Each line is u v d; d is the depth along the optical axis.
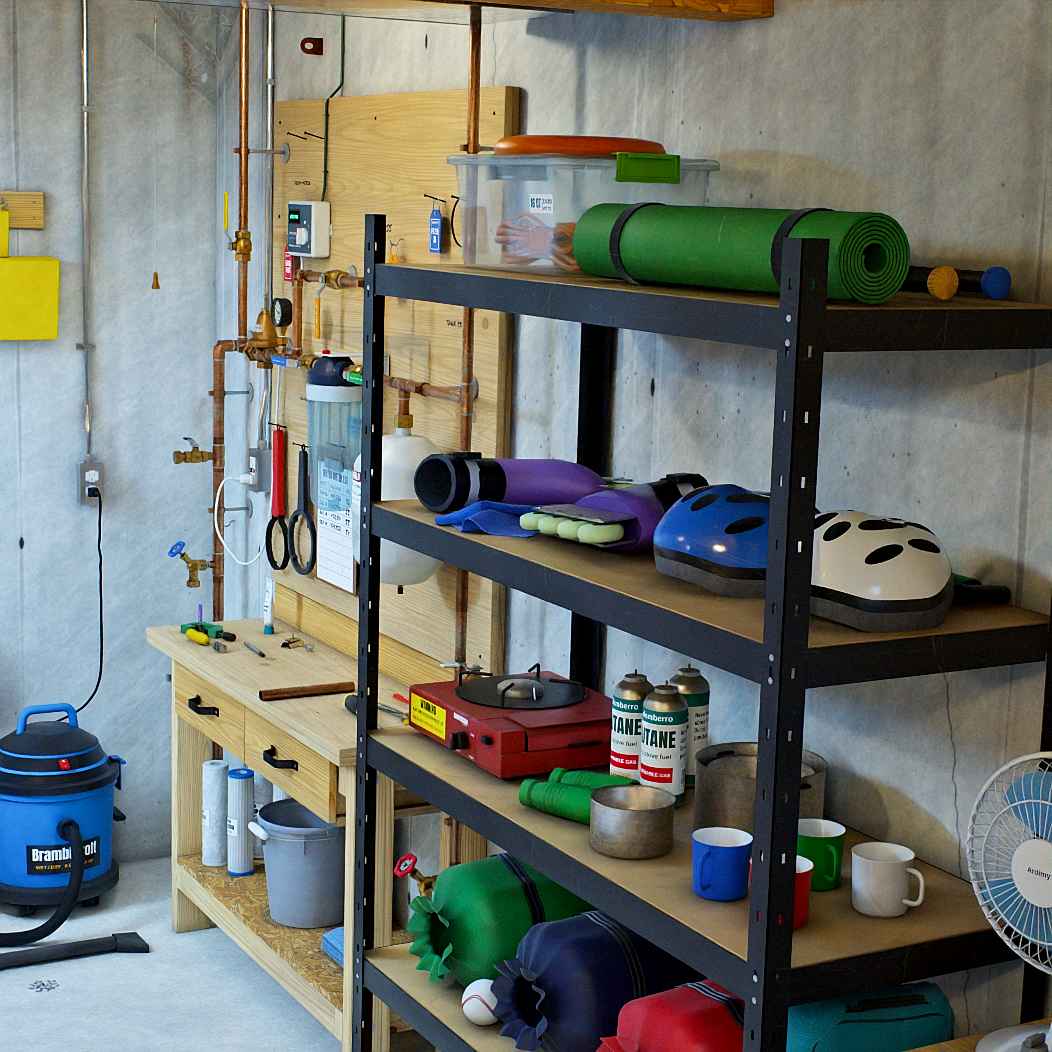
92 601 5.239
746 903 2.642
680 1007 2.799
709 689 3.147
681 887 2.696
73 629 5.226
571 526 2.895
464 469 3.232
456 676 3.795
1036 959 2.623
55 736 4.962
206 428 5.317
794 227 2.402
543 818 2.977
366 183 4.309
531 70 3.729
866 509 2.931
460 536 3.055
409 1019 3.313
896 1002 2.598
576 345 3.639
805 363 2.286
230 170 5.123
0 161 4.945
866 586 2.443
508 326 3.837
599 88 3.521
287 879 4.389
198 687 4.598
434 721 3.327
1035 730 2.645
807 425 2.302
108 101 5.051
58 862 4.928
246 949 4.469
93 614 5.246
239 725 4.375
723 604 2.595
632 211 2.733
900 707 2.887
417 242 4.106
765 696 2.369
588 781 3.024
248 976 4.647
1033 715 2.647
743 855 2.639
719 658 2.453
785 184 3.060
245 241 4.657
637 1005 2.844
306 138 4.583
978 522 2.720
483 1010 3.165
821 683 2.375
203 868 4.781
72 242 5.064
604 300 2.644
